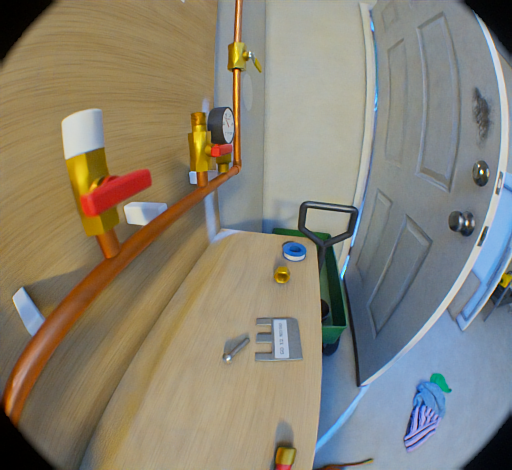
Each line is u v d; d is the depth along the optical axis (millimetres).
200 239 402
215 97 395
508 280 645
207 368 200
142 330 222
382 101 745
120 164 168
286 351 223
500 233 530
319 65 794
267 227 1403
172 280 304
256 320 271
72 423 54
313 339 240
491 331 603
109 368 147
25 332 53
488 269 632
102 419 98
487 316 706
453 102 252
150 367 188
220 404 160
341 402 653
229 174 325
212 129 253
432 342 812
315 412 148
